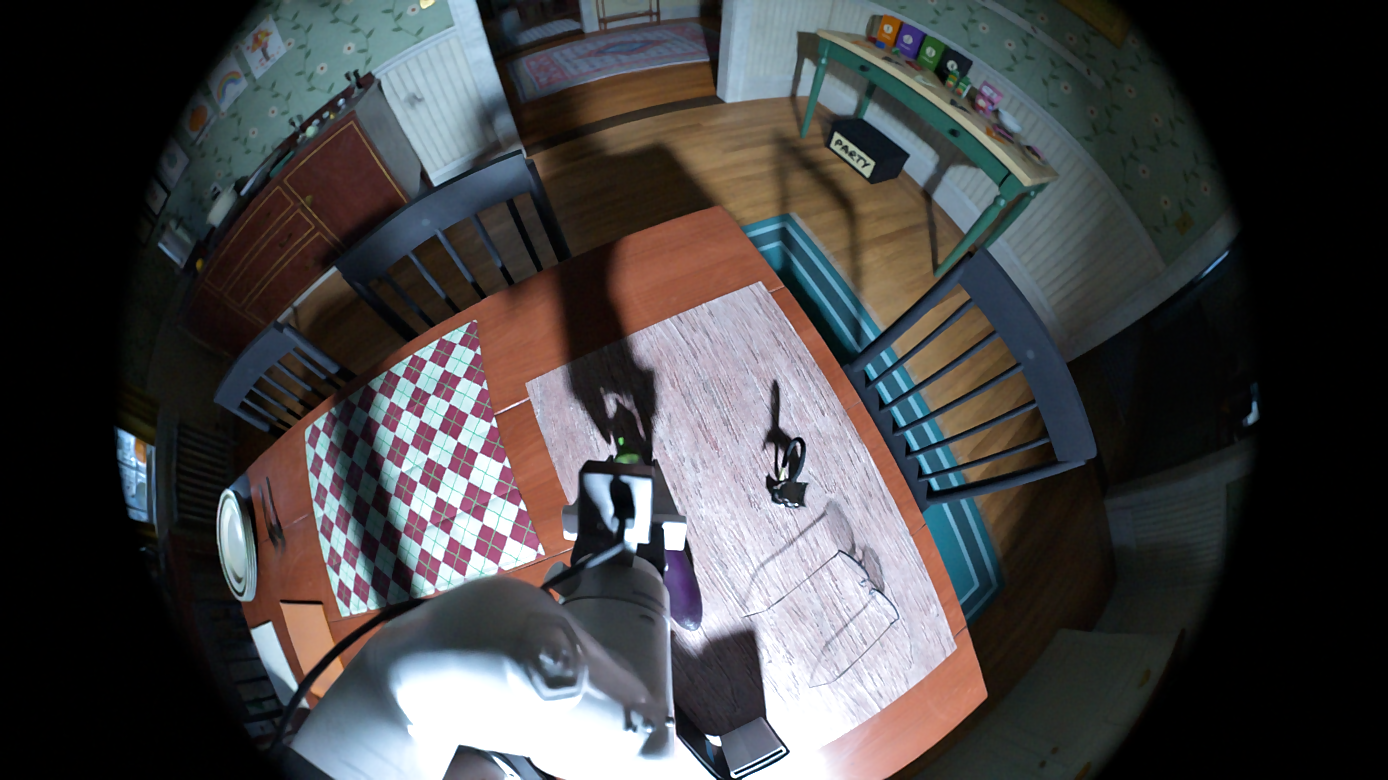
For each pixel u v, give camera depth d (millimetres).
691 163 1669
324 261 1036
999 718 595
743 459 406
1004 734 483
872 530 374
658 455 407
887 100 1554
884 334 633
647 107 1915
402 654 72
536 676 76
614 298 481
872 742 257
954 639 308
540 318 470
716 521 381
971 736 615
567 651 94
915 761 636
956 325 1354
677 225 532
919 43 988
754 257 511
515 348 453
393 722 66
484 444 405
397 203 1109
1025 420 1189
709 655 322
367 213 1036
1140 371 1329
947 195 1575
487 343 456
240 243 567
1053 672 571
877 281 1417
